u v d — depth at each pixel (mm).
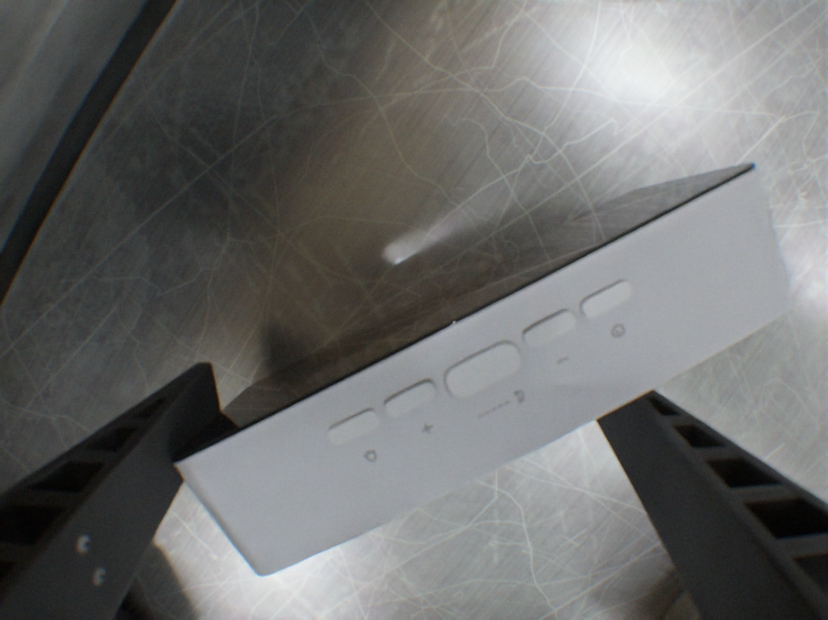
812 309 151
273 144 139
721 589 67
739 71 139
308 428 92
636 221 92
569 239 111
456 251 145
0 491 152
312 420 92
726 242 90
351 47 136
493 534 158
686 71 139
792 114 142
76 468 78
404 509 97
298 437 92
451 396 92
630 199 125
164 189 140
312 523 97
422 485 96
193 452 91
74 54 150
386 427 93
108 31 157
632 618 165
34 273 142
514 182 142
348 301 146
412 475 96
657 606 165
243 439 91
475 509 157
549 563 161
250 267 144
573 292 90
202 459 92
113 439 88
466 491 156
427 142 140
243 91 137
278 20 134
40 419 149
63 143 172
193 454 91
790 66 139
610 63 138
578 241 103
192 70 135
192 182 140
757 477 75
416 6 135
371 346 106
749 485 77
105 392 148
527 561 160
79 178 138
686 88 140
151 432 88
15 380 147
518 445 96
